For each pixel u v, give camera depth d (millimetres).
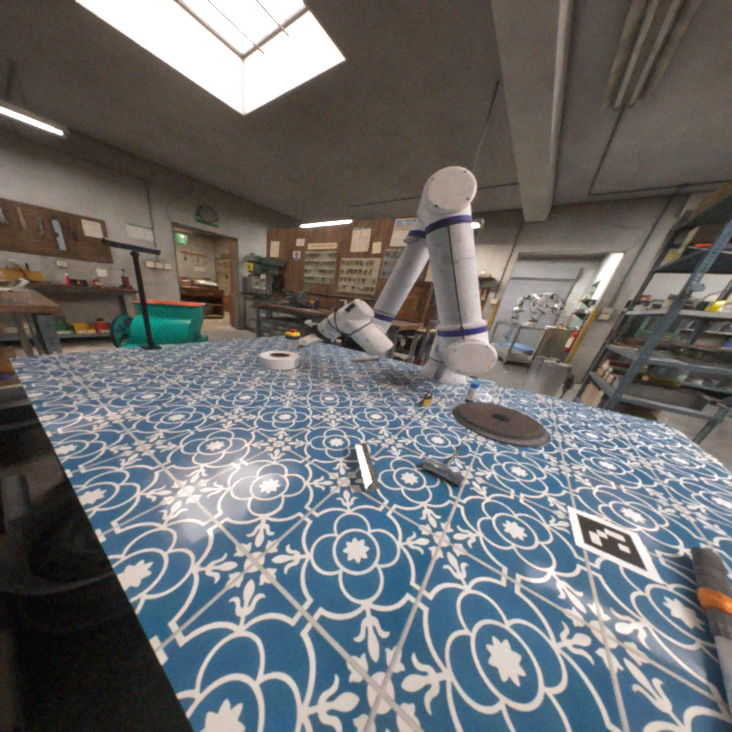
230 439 494
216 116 2110
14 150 2341
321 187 3300
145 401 609
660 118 1666
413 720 184
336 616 239
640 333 3641
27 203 2496
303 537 312
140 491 354
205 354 1055
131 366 830
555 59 1192
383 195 3348
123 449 435
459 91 1620
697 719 198
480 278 3626
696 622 265
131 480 371
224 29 1730
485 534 343
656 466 557
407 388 896
